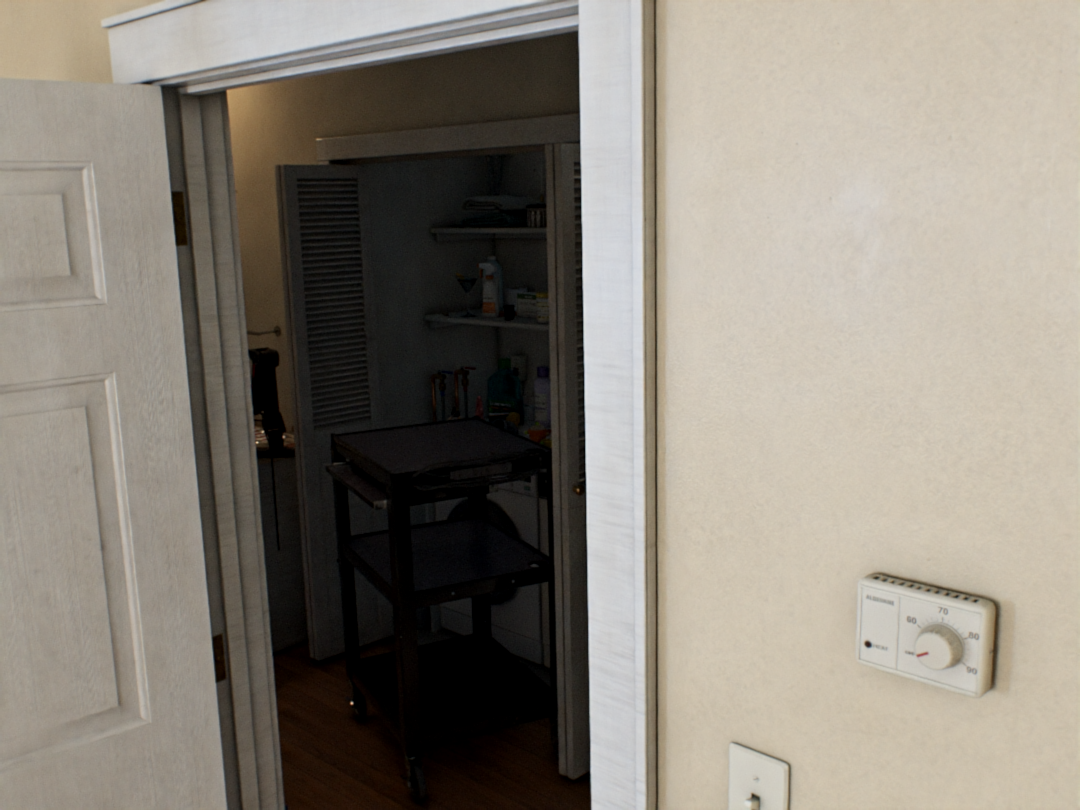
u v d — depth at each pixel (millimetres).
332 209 4086
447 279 4744
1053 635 865
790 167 958
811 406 983
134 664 1772
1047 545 856
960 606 885
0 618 1619
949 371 888
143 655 1773
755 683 1078
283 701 4000
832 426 971
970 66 837
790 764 1065
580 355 3154
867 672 988
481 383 4979
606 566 1168
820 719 1032
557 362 3135
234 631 1921
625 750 1193
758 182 983
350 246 4173
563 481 3193
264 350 4312
